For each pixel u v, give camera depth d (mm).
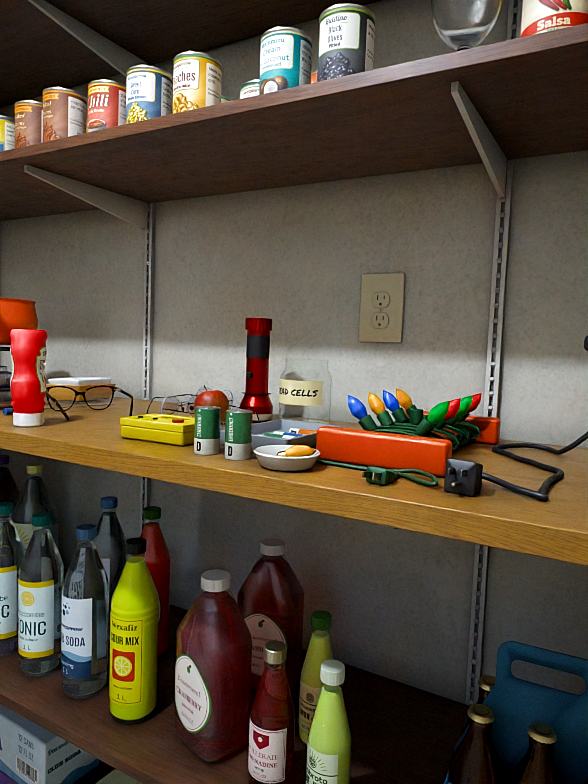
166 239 1344
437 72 659
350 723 962
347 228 1114
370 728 951
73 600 978
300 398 992
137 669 927
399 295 1061
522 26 676
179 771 841
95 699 1000
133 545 932
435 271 1032
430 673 1072
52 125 1050
